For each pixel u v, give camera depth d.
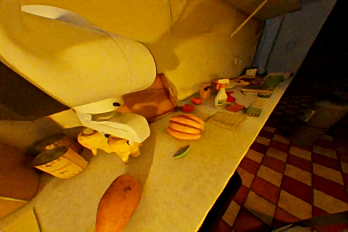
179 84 0.773
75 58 0.076
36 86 0.065
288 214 0.650
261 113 0.557
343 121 1.079
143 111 0.579
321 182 0.787
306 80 3.376
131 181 0.243
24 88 0.061
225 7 0.788
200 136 0.436
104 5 0.372
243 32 1.118
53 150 0.310
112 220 0.181
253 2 0.813
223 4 0.762
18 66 0.055
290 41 1.943
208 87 0.803
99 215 0.188
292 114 1.660
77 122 0.449
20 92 0.060
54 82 0.071
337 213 0.376
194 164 0.321
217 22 0.792
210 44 0.834
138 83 0.138
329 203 0.677
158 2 0.481
